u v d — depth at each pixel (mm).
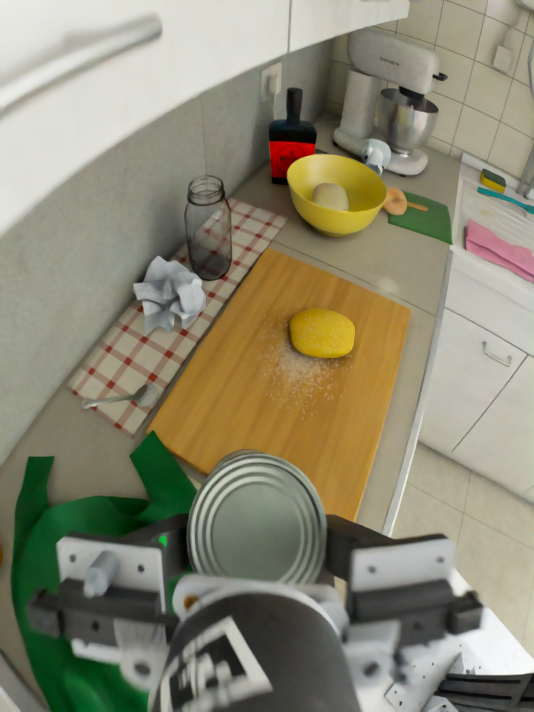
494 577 1158
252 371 590
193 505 163
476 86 947
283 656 65
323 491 485
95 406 563
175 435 524
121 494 489
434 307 711
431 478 1399
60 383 583
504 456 1182
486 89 933
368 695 629
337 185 800
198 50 193
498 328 900
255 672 59
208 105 677
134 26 106
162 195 667
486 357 982
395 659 108
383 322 657
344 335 593
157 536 153
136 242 650
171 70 182
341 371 594
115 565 110
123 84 156
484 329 931
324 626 83
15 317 450
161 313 673
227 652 66
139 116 177
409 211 907
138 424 550
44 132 128
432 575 117
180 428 531
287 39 280
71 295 544
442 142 1148
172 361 617
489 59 861
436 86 1028
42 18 100
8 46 93
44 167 136
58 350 555
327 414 550
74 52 90
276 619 77
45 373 541
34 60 81
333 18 345
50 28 105
